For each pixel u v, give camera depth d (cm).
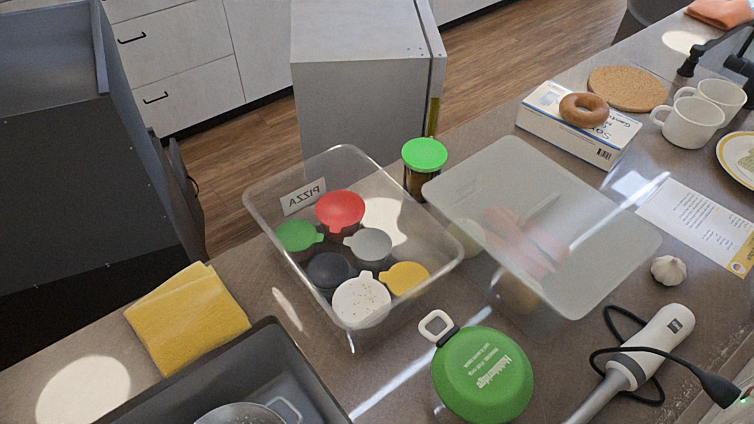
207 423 81.4
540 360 75.9
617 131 101.9
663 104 118.6
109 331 77.4
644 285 85.3
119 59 104.8
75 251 100.9
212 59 219.6
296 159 235.7
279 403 92.6
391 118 155.5
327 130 156.5
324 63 138.0
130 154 89.9
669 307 77.9
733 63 117.0
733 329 80.2
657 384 72.9
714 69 158.4
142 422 76.8
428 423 69.5
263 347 86.1
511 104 117.9
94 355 74.8
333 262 80.8
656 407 71.7
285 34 235.4
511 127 112.3
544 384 73.5
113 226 100.2
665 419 70.6
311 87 143.6
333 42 144.1
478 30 317.7
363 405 70.9
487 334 65.4
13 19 95.5
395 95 148.9
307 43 143.4
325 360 75.1
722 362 70.0
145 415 76.2
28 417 68.7
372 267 84.6
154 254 110.5
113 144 87.1
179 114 226.4
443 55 140.9
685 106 111.2
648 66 129.9
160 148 130.0
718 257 89.5
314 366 74.5
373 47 142.8
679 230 93.4
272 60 240.0
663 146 109.2
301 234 84.5
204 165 231.6
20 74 83.8
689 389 73.5
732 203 98.4
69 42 90.6
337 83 143.5
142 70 202.9
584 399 72.2
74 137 83.3
